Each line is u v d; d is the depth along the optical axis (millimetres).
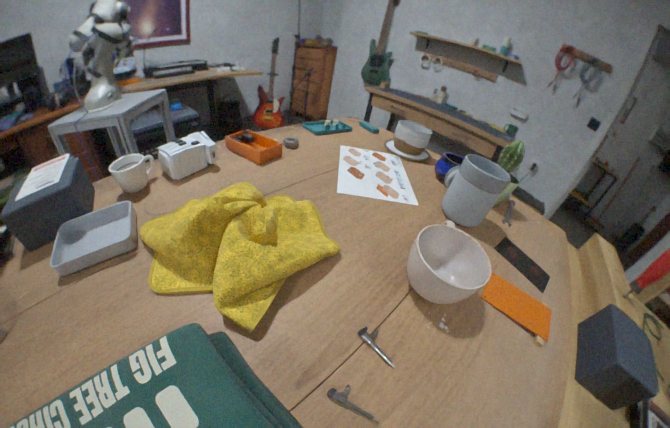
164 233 201
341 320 215
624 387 121
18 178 691
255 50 2131
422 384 172
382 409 153
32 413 53
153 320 173
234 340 181
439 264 275
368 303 234
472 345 205
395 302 239
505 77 1331
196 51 1705
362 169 456
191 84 1890
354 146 544
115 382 101
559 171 1335
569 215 2324
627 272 1125
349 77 2333
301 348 187
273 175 392
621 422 113
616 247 1983
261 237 226
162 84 1188
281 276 211
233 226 210
